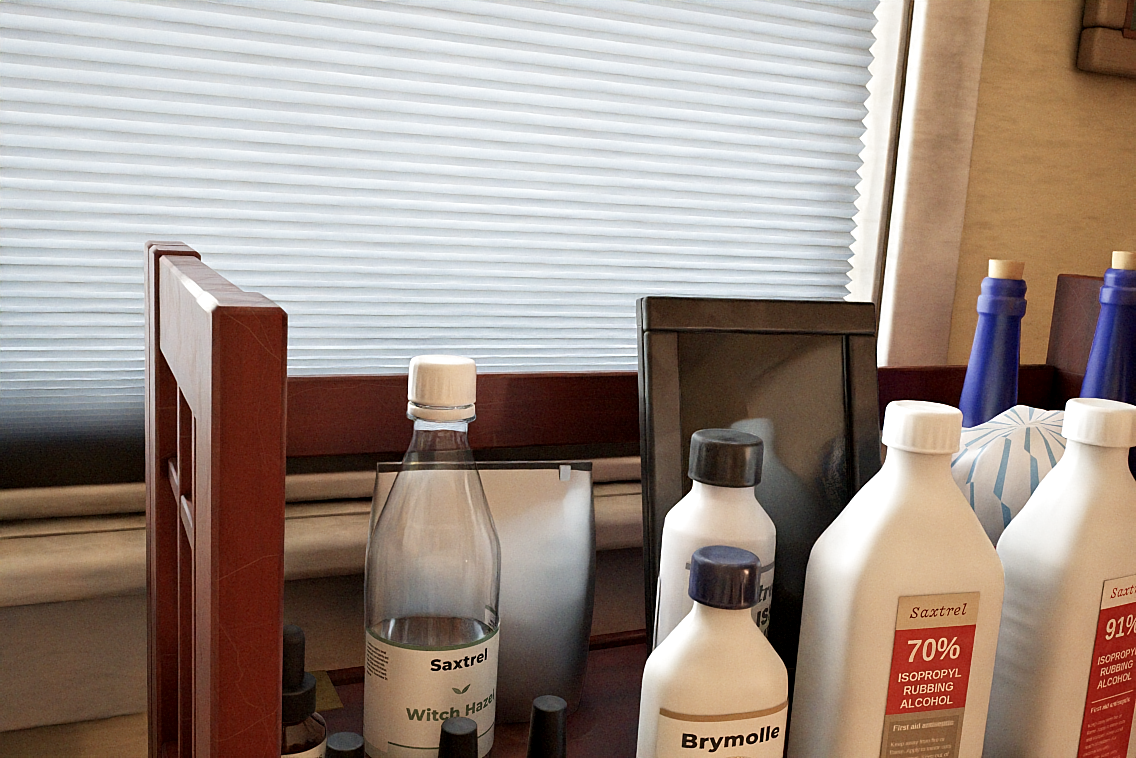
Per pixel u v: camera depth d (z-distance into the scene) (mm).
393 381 594
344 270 684
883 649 435
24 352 615
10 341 610
